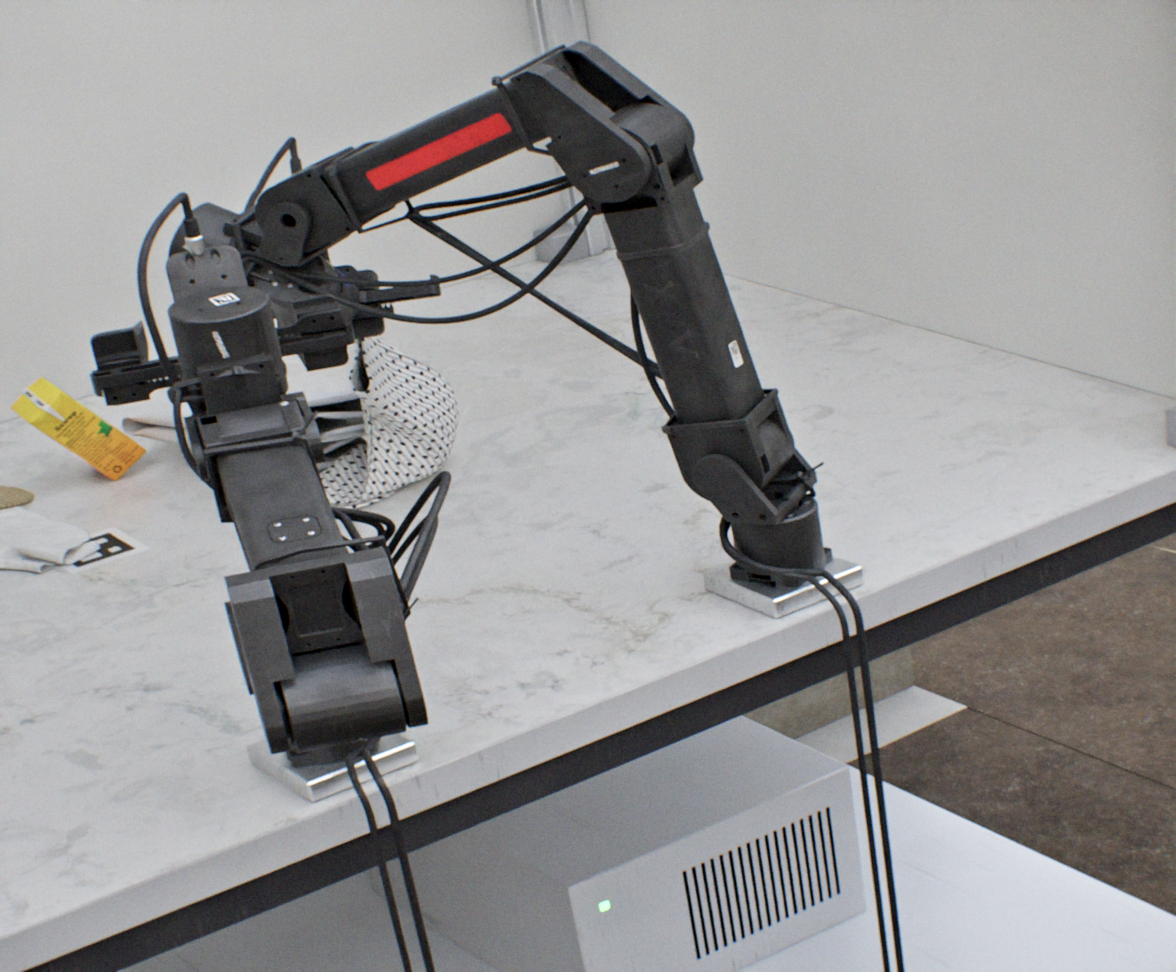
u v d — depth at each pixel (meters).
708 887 2.402
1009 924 2.478
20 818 1.736
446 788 1.753
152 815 1.721
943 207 2.329
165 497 2.248
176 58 2.456
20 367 2.468
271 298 1.883
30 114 2.392
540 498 2.150
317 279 1.955
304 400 1.679
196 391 1.686
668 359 1.847
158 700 1.881
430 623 1.950
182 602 2.037
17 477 2.335
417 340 2.557
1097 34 2.088
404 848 1.705
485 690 1.837
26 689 1.922
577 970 2.363
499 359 2.478
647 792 2.452
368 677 1.447
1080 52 2.112
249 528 1.504
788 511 1.880
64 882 1.650
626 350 1.924
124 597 2.059
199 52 2.467
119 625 2.010
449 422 2.193
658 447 2.224
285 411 1.638
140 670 1.931
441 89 2.627
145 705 1.875
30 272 2.443
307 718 1.440
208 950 2.601
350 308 2.031
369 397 2.100
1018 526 1.989
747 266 2.603
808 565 1.901
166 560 2.119
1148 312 2.175
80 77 2.408
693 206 1.821
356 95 2.575
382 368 2.140
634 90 1.808
